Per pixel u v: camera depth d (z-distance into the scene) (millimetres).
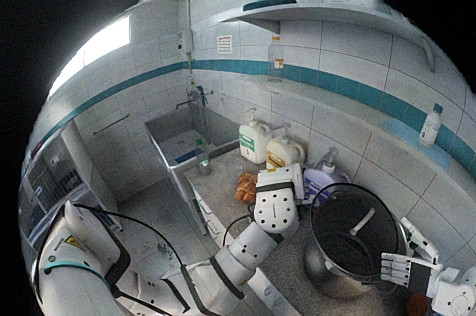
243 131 1047
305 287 662
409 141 386
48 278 59
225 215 891
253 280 1125
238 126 1344
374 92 509
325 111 736
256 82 714
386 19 165
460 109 259
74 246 113
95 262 138
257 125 1013
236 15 444
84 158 1304
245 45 828
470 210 366
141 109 1674
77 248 115
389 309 568
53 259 75
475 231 357
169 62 1500
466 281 157
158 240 1815
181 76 1715
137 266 230
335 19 362
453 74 191
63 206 133
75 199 1190
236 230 835
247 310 1391
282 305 861
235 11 671
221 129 1625
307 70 671
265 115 1075
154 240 1814
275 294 861
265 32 673
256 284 1118
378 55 399
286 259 741
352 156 752
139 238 1823
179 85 1780
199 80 1492
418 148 366
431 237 568
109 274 172
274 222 344
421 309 515
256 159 1112
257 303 1430
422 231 601
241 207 923
